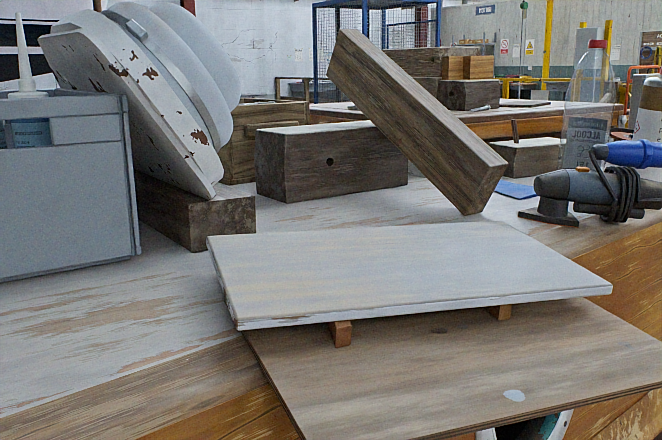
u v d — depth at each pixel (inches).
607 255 41.59
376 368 23.67
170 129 31.84
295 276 27.89
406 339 25.91
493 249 32.46
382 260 30.23
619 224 43.87
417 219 42.71
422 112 45.41
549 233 41.17
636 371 24.42
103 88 34.62
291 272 28.30
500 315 27.93
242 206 36.20
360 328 26.61
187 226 35.14
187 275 32.04
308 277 27.86
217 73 34.42
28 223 30.27
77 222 31.53
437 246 32.46
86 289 30.05
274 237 32.51
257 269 28.42
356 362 24.01
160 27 32.09
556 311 29.14
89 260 32.22
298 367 23.46
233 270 28.18
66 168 30.76
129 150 32.29
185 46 32.38
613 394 23.01
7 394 21.53
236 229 36.32
